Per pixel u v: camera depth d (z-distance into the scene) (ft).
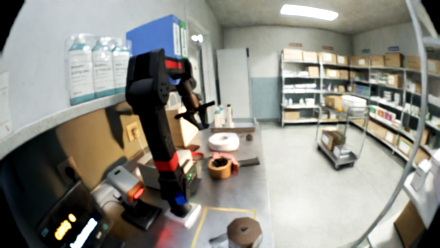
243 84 8.342
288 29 10.343
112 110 1.796
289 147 8.184
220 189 1.682
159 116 0.942
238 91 8.518
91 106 0.673
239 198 1.507
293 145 8.351
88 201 0.739
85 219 0.615
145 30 1.724
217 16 8.650
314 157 6.722
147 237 0.964
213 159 2.055
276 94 12.356
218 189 1.684
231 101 8.773
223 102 8.877
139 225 1.054
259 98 12.745
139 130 2.432
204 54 7.617
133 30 1.742
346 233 2.305
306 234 2.897
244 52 7.759
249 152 2.517
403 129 3.933
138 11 2.004
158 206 1.393
